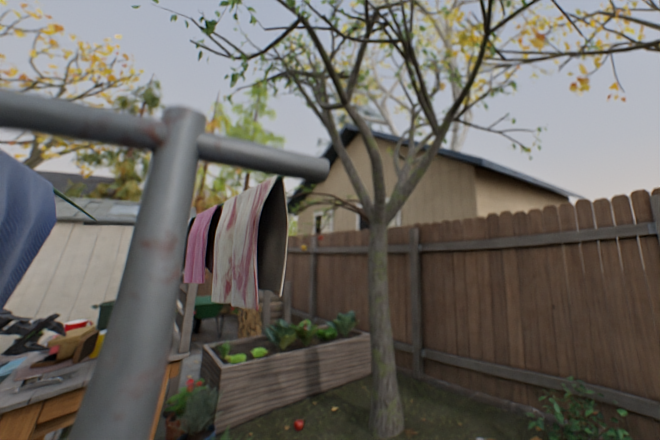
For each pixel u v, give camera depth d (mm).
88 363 1309
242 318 3982
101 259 3143
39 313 2783
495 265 2694
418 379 2875
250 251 411
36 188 364
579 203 2290
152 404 200
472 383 2556
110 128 218
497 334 2515
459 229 3059
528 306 2389
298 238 5498
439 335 2933
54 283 2878
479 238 2876
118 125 221
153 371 201
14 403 1035
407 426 2061
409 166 2953
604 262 2062
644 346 1771
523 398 2216
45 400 1094
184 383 2740
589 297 2076
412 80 2372
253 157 305
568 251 2269
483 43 2150
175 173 241
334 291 4365
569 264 2240
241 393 2157
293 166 339
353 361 2960
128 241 3349
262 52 1988
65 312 2886
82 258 3043
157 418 1277
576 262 2206
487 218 2863
